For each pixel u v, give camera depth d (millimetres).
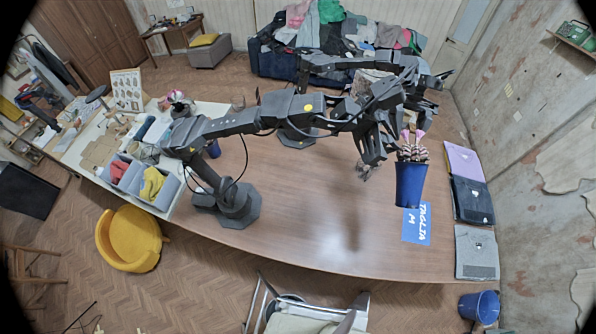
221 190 587
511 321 856
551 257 742
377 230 724
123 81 942
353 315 362
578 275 522
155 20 2447
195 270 1217
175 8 2270
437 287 1192
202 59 2448
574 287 521
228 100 2226
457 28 1878
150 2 2122
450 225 732
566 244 658
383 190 820
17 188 869
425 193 818
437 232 716
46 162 1591
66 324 725
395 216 756
